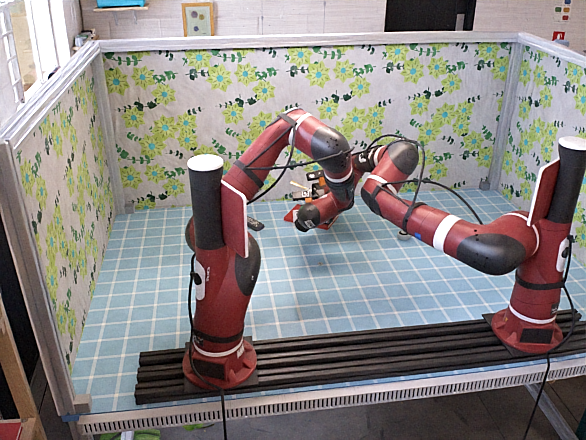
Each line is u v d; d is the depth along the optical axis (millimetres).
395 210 1561
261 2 4309
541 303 1509
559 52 2037
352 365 1513
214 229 1272
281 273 1996
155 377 1482
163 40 2104
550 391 2619
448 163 2587
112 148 2276
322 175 2180
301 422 2469
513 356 1534
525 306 1534
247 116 2335
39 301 1229
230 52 2200
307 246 2171
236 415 1452
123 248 2160
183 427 2438
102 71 2125
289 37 2167
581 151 1315
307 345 1592
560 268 1472
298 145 1527
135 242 2203
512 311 1583
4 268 2239
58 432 2408
